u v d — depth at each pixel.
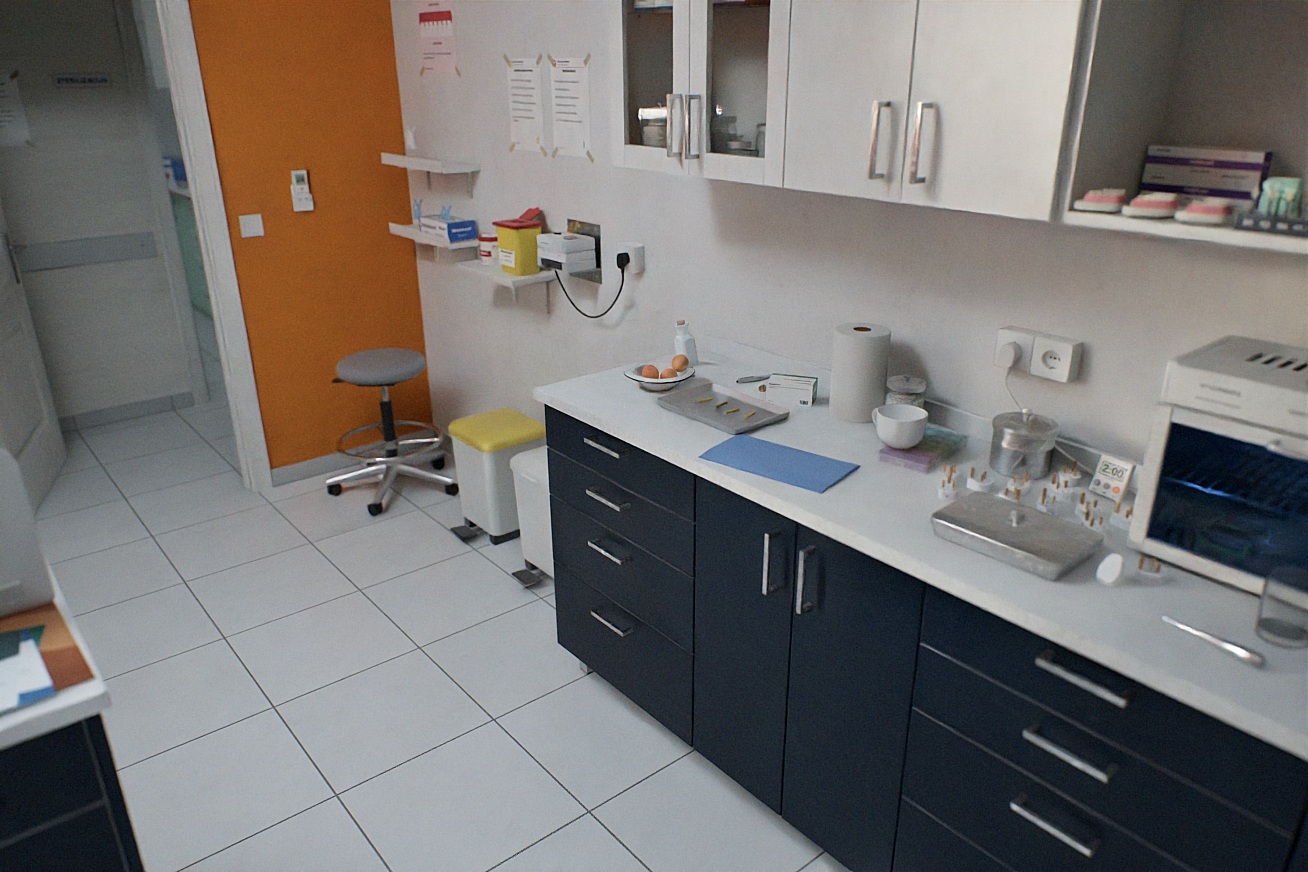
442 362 4.224
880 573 1.713
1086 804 1.493
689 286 2.797
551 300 3.401
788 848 2.180
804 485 1.883
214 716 2.631
